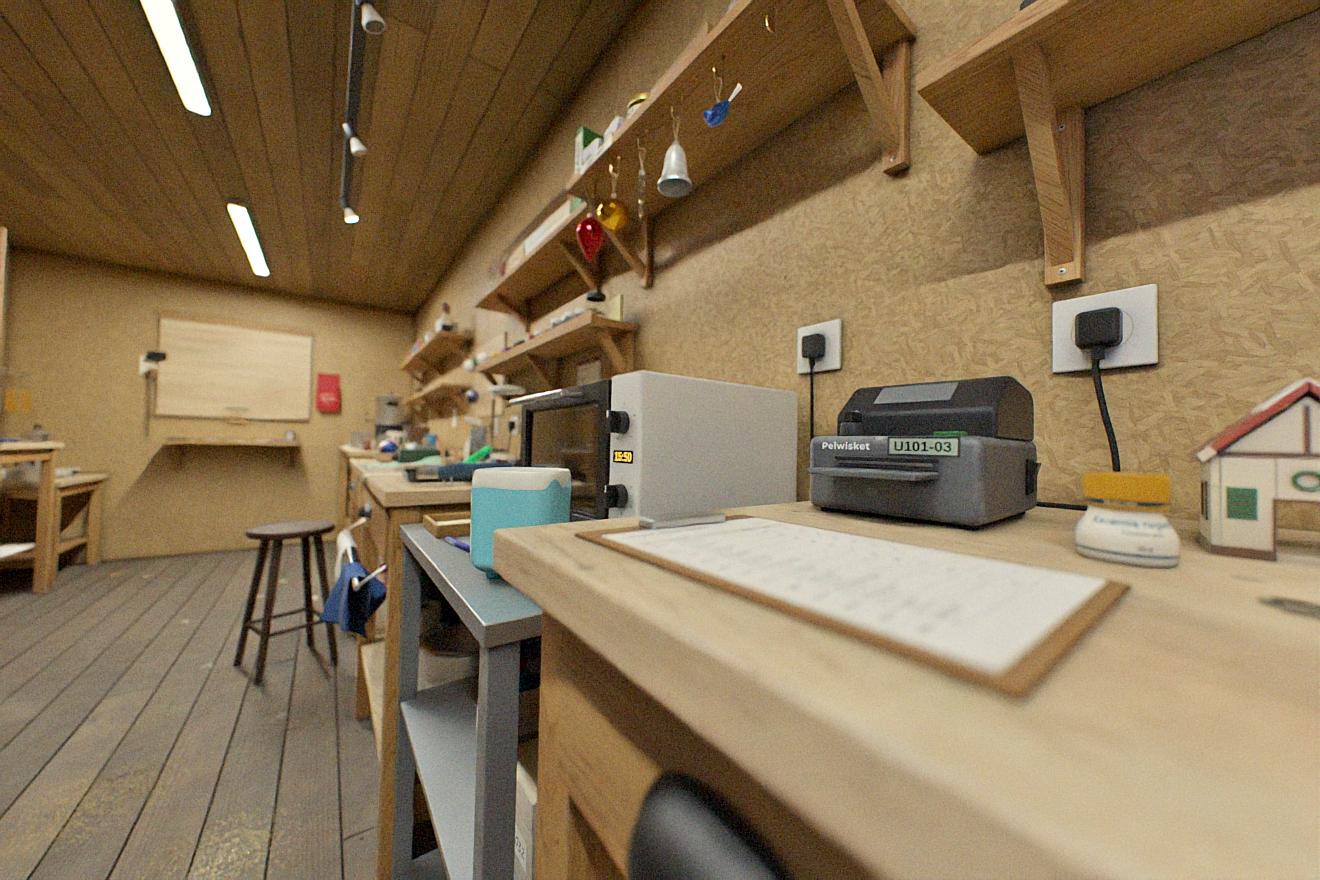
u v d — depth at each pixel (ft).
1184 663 0.446
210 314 12.232
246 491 12.632
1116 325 1.559
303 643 6.955
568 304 5.422
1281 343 1.349
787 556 0.800
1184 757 0.307
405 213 8.446
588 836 0.948
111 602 8.477
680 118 2.631
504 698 1.363
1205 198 1.476
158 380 11.586
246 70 5.227
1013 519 1.393
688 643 0.487
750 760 0.413
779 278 2.874
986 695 0.379
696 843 0.498
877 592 0.608
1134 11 1.331
